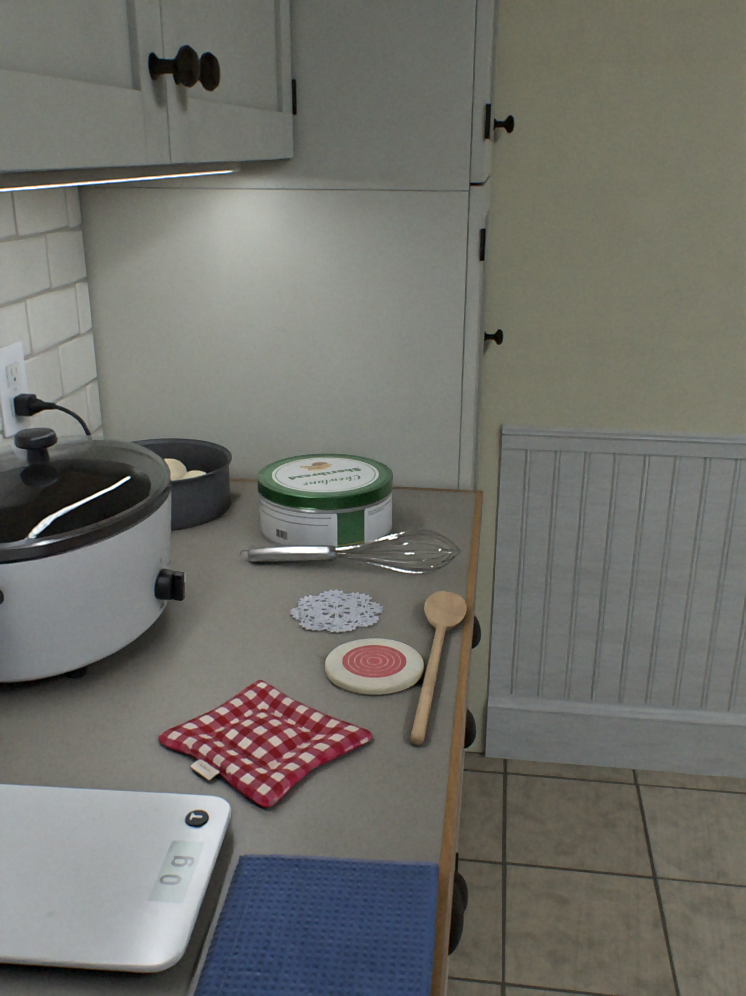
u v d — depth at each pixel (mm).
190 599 1119
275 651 1005
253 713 880
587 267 1928
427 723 880
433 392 1437
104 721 881
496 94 1838
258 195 1369
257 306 1426
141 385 1495
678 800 2194
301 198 1363
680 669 2207
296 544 1256
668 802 2187
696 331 1943
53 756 830
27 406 1223
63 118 647
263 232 1387
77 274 1408
